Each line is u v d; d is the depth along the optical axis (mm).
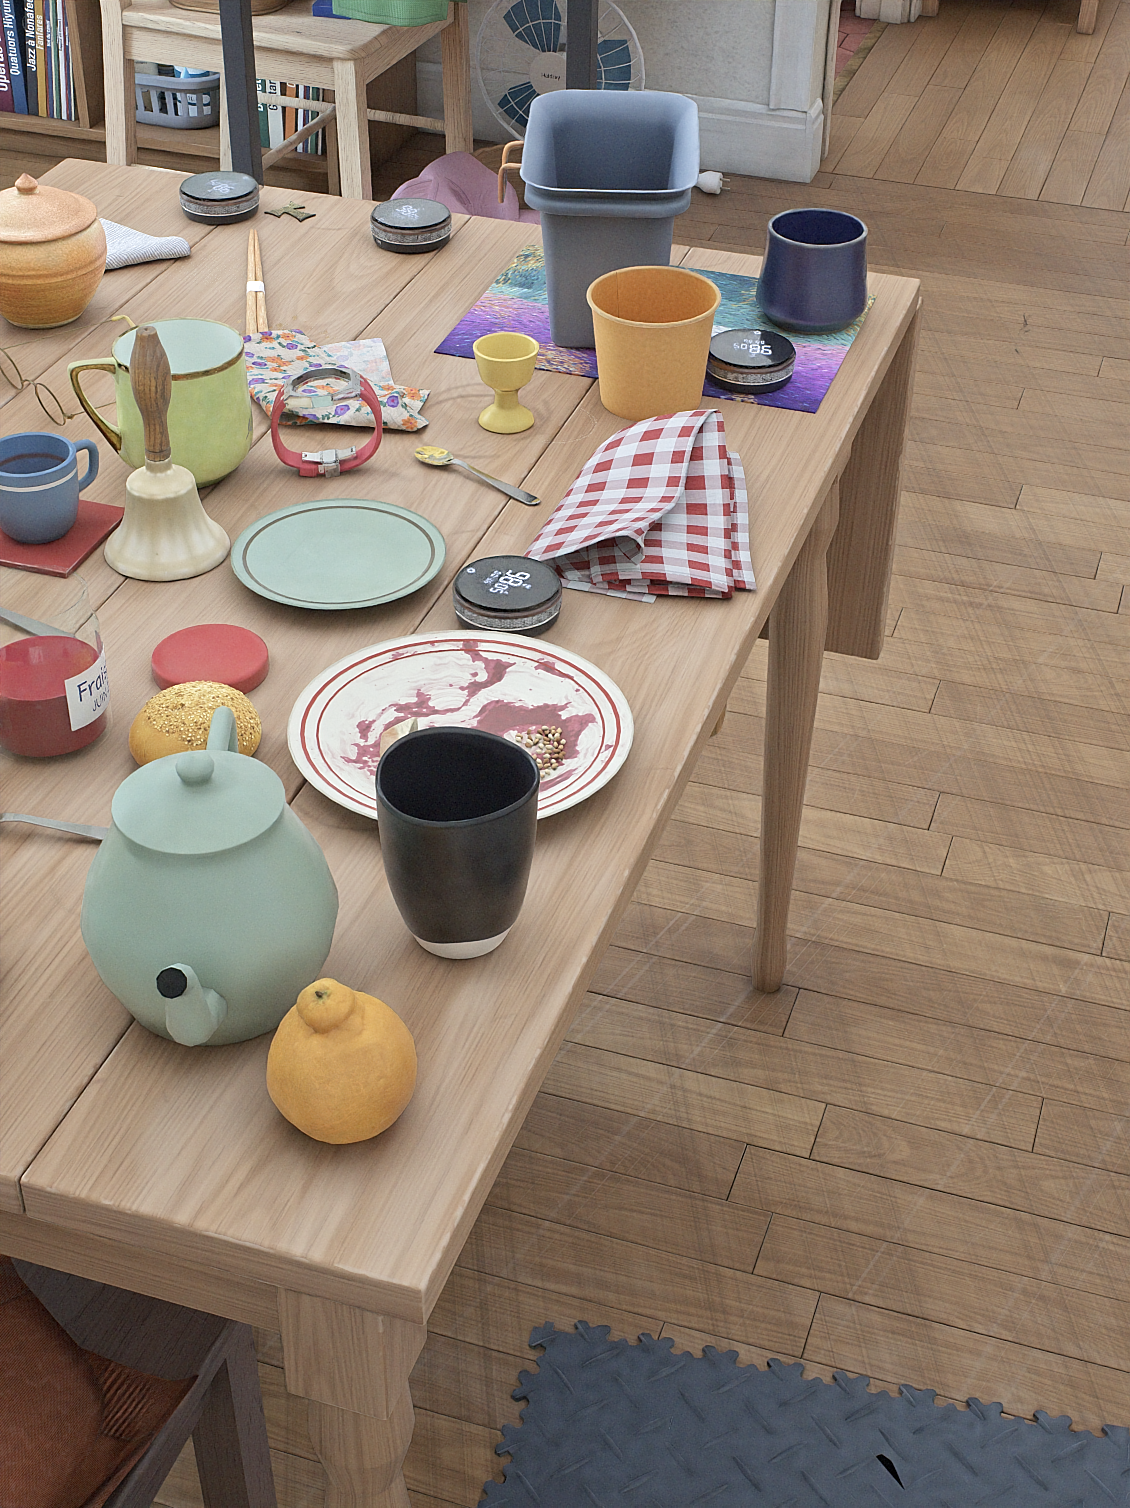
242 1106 1044
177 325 1529
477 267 1838
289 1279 981
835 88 4408
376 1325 1043
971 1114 2091
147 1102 1045
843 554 2006
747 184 3991
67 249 1681
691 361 1591
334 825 1221
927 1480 1755
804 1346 1868
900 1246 1957
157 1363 1284
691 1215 1984
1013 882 2375
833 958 2271
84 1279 1334
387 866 1103
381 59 3311
